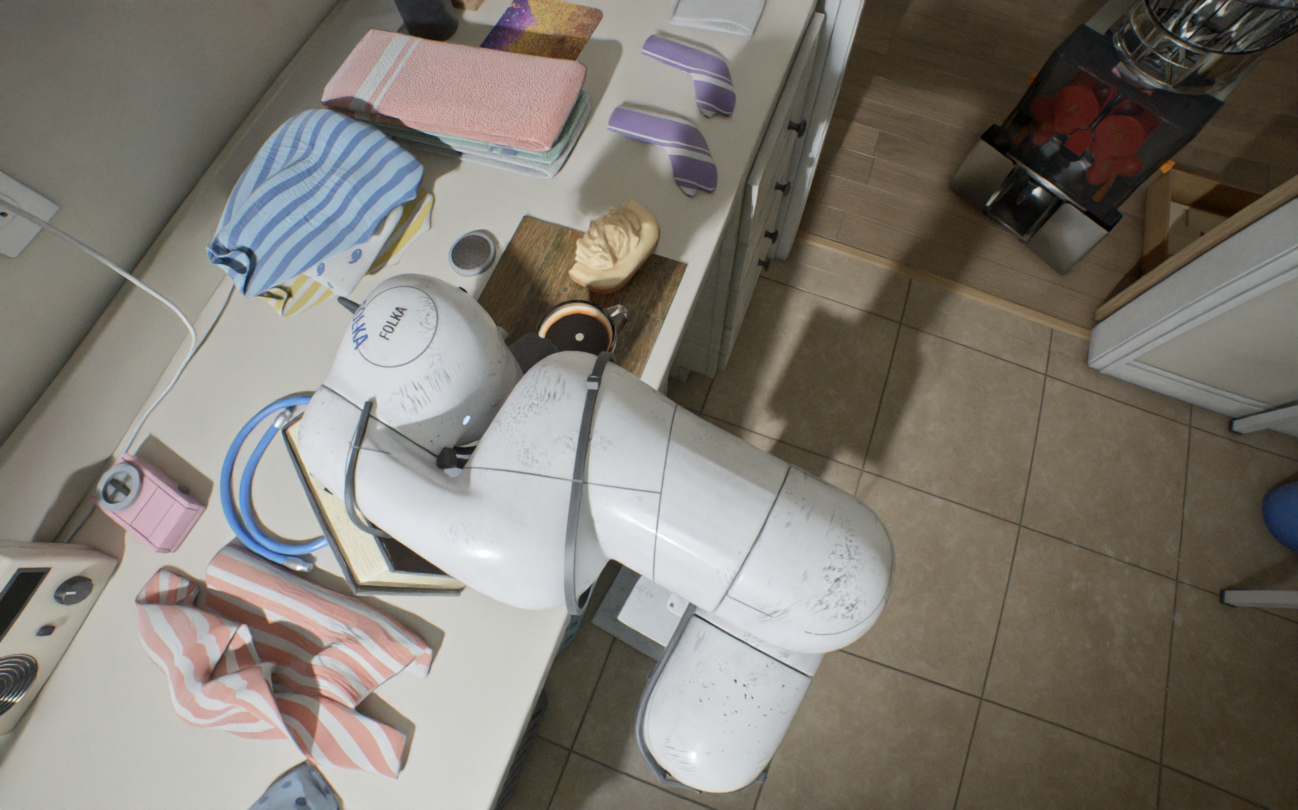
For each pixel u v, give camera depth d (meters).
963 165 1.722
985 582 1.440
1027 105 1.559
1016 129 1.578
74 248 0.583
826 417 1.600
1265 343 1.271
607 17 0.881
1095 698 1.334
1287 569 1.412
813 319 1.695
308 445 0.269
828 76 1.103
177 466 0.667
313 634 0.576
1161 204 1.696
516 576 0.247
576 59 0.852
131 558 0.632
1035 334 1.656
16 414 0.582
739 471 0.253
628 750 1.349
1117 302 1.552
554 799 1.317
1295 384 1.356
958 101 1.954
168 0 0.588
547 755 1.350
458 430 0.303
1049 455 1.538
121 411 0.669
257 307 0.735
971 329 1.668
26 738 0.573
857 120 1.932
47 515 0.625
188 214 0.672
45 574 0.555
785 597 0.237
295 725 0.528
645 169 0.777
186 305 0.710
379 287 0.287
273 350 0.713
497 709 0.571
